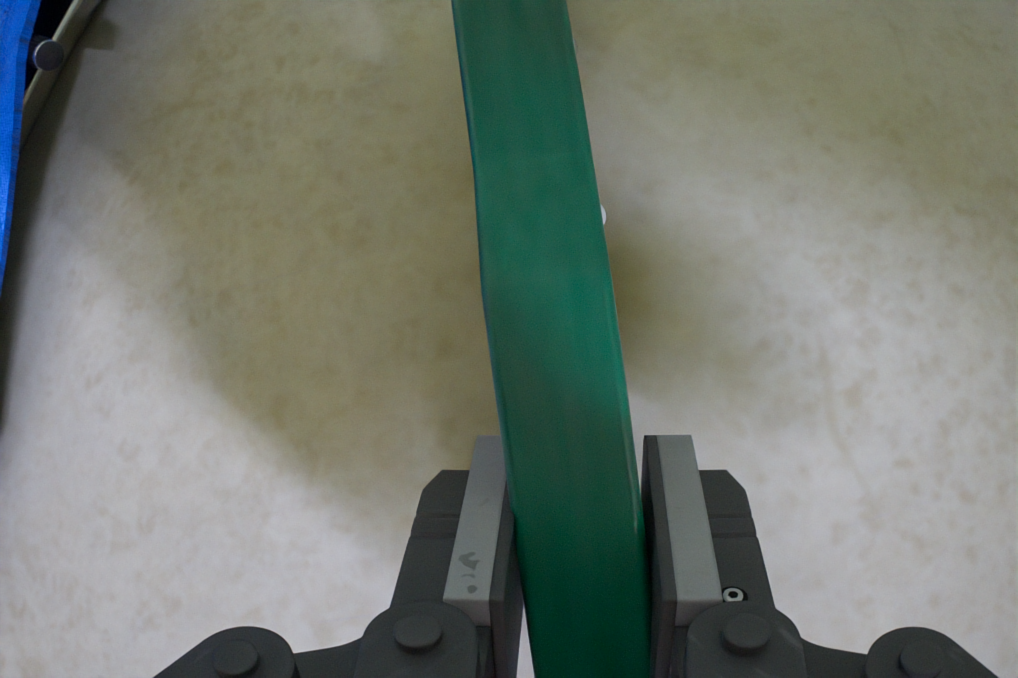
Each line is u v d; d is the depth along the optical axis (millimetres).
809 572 152
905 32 183
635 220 178
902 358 161
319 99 201
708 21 191
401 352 178
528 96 108
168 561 172
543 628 100
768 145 179
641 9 195
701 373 167
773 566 153
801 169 176
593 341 100
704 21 191
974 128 172
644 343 170
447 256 183
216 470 177
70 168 211
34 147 217
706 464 161
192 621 167
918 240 167
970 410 155
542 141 108
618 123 186
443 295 180
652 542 101
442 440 171
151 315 191
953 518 149
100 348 191
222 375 183
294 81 205
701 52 189
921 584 147
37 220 208
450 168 189
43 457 185
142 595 171
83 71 222
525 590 101
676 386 167
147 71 216
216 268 192
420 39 202
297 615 165
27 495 183
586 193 105
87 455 183
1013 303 159
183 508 175
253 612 166
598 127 187
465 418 172
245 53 211
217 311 188
